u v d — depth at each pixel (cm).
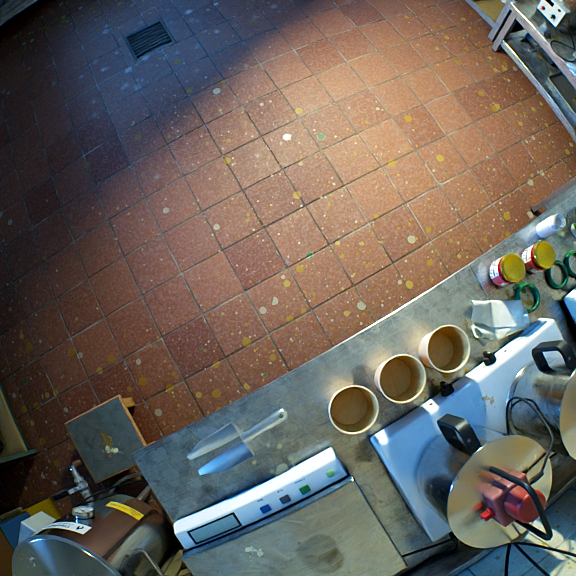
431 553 81.0
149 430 167.4
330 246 183.1
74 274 180.3
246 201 186.7
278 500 78.2
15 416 166.8
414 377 86.8
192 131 194.0
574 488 73.2
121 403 153.3
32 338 174.5
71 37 209.2
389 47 204.9
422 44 205.9
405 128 194.5
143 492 126.9
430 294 93.0
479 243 183.5
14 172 191.0
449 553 78.9
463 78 201.7
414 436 80.2
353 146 192.2
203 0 212.4
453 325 82.9
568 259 93.3
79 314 176.8
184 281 179.9
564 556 54.3
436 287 93.3
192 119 195.1
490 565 67.6
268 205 186.4
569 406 59.9
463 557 73.9
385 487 84.7
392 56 203.5
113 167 190.4
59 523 85.5
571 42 162.4
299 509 74.7
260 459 86.1
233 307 177.8
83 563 74.4
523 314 88.3
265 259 181.7
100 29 209.6
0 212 186.6
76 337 174.8
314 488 78.7
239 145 192.1
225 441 86.7
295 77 199.9
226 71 200.8
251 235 183.9
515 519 52.2
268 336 175.6
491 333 88.8
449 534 78.2
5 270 180.6
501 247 95.3
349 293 179.1
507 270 86.3
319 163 190.4
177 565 106.3
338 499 75.1
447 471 63.0
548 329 84.3
